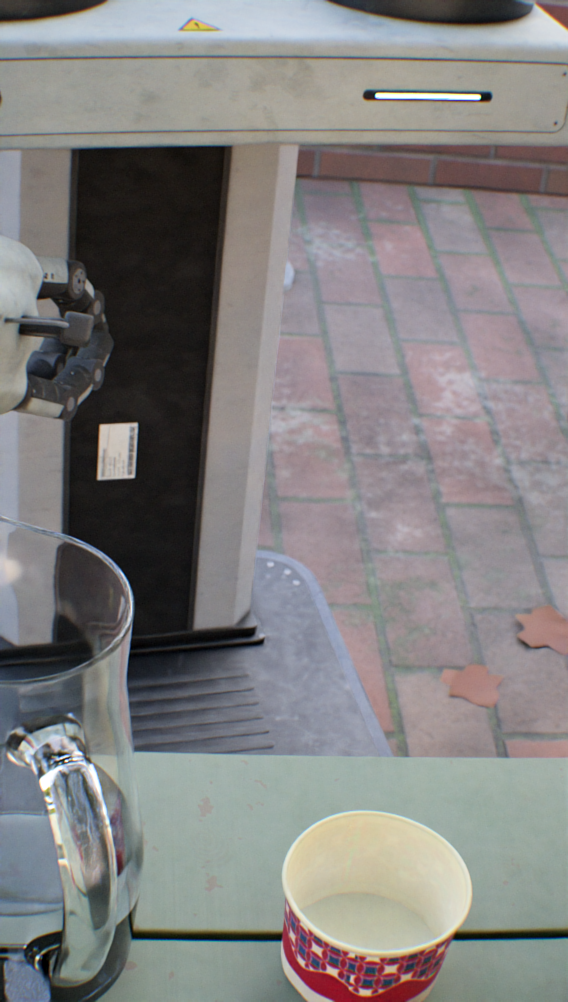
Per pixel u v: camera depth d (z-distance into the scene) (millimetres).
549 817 838
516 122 1087
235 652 1683
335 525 2348
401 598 2216
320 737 1584
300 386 2678
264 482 2425
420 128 1072
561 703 2058
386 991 699
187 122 1026
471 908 779
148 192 1372
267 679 1651
